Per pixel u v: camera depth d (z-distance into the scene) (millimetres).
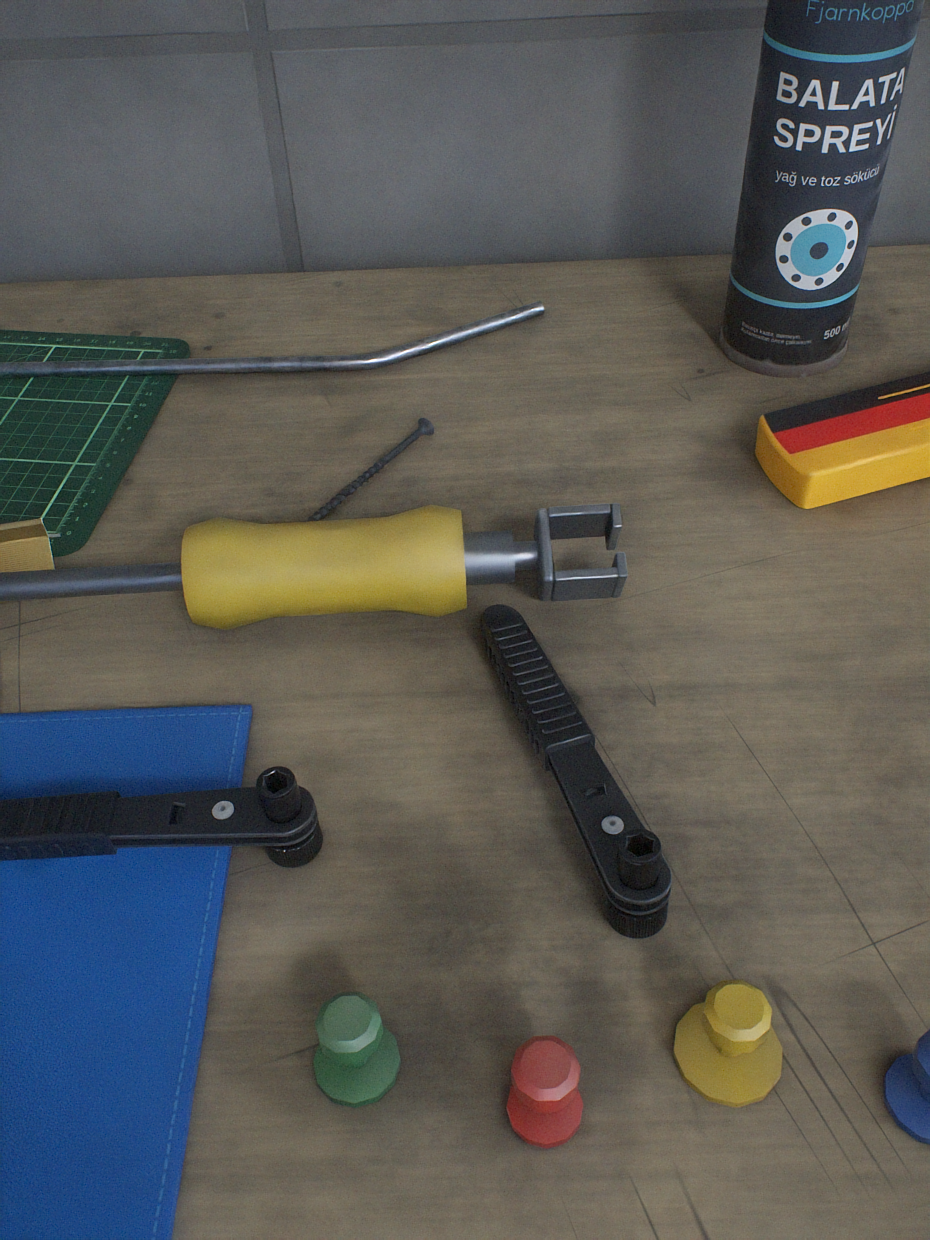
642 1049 352
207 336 648
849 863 395
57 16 616
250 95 645
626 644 471
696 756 429
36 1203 325
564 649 470
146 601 499
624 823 385
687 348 621
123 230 699
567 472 551
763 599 486
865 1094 341
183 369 611
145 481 558
